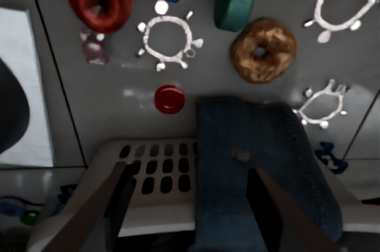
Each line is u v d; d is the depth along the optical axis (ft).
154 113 1.657
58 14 1.297
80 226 0.219
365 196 2.235
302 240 0.211
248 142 1.329
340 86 1.602
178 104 1.574
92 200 0.257
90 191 1.382
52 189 2.028
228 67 1.494
